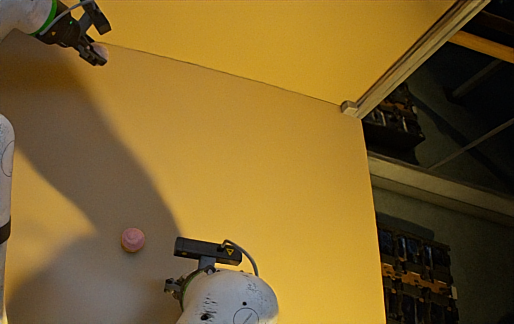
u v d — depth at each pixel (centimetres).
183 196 94.7
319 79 110.6
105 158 97.8
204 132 105.4
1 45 114.8
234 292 37.1
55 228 87.2
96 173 95.4
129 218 90.3
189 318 39.2
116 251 86.0
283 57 107.0
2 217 39.3
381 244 159.3
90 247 85.9
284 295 84.7
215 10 98.7
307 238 92.6
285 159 104.0
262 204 96.0
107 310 79.4
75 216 89.2
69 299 79.7
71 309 78.7
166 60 118.4
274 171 101.6
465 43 98.0
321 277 87.8
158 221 90.7
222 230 91.3
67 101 105.8
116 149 99.5
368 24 89.7
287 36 100.1
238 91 115.1
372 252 92.5
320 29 95.1
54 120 102.1
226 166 100.6
